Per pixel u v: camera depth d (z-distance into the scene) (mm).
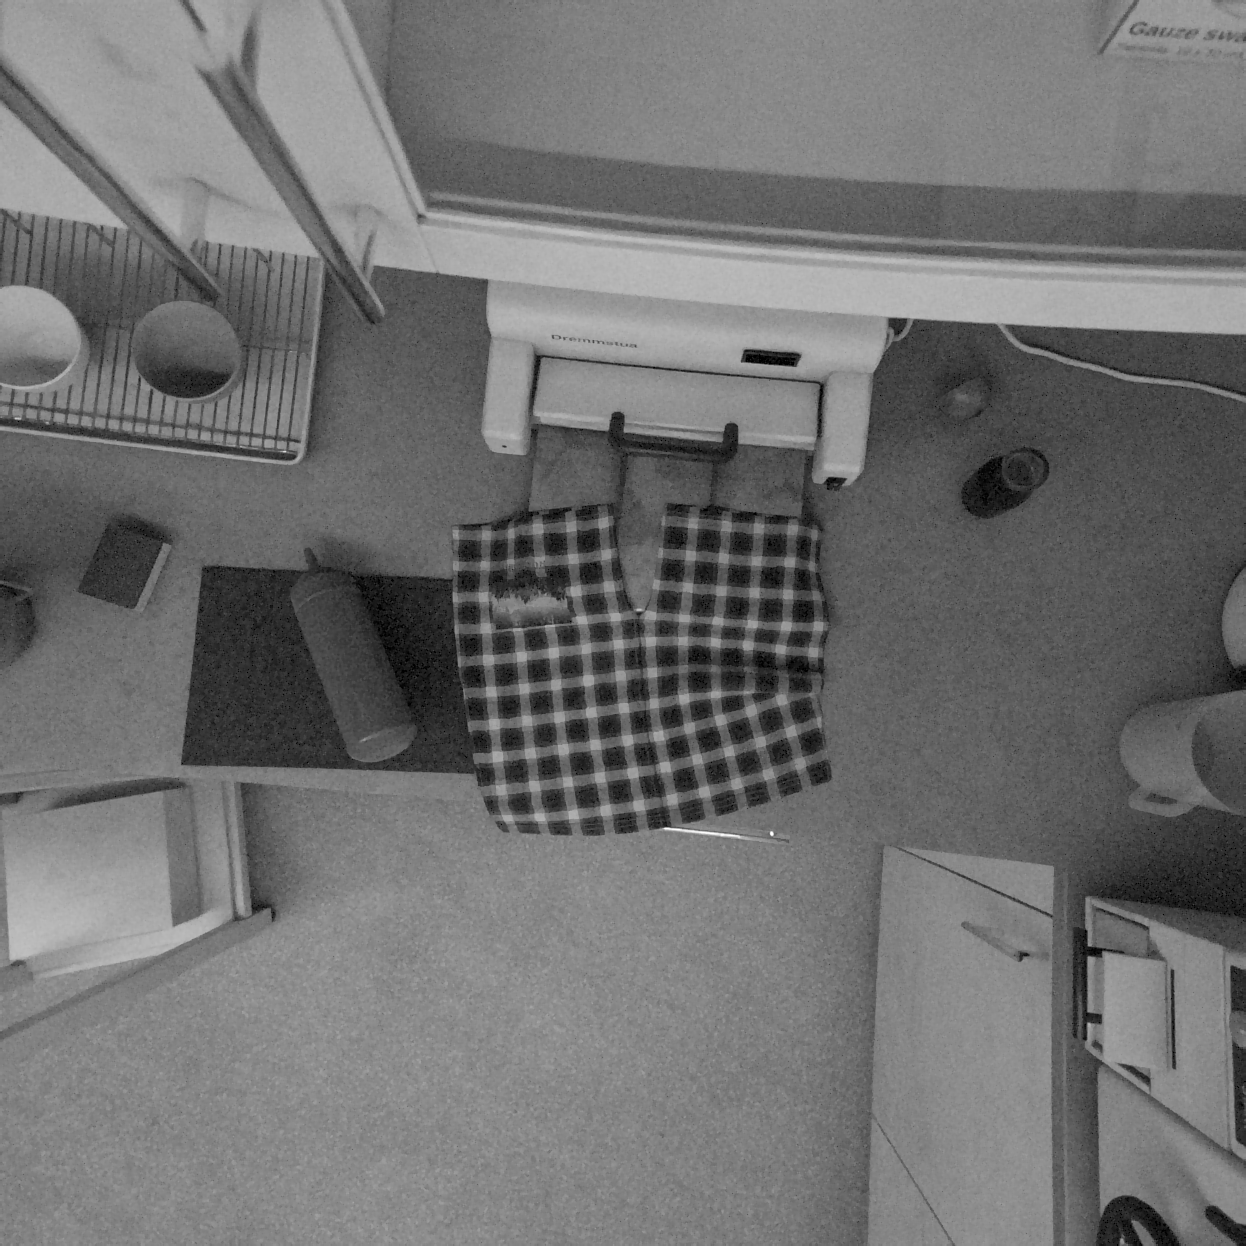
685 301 994
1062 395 1127
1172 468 1118
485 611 1091
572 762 1083
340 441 1123
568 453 1087
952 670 1096
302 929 1947
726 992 1933
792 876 1955
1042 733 1089
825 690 1093
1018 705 1092
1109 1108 992
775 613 1064
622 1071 1919
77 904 1708
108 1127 1914
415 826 1966
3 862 1962
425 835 1964
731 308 993
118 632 1101
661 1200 1897
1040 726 1089
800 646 1091
